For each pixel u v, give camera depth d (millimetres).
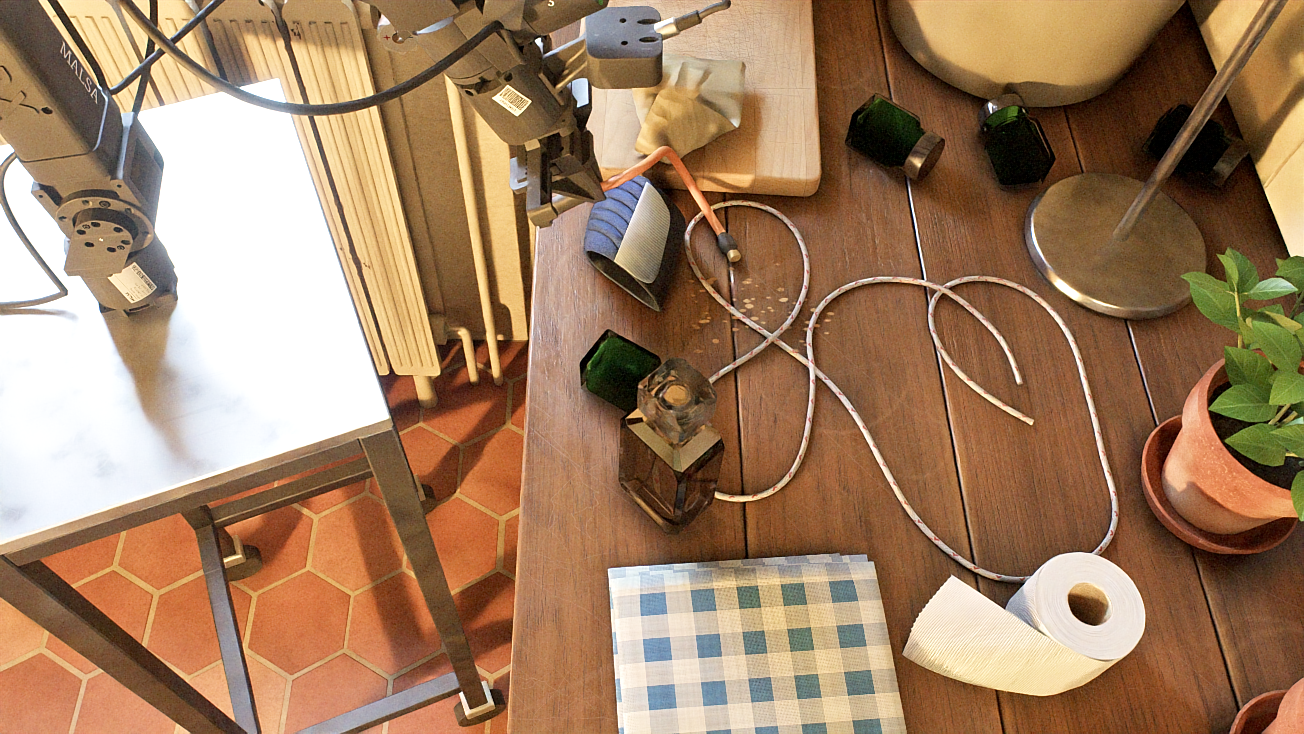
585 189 773
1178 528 730
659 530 735
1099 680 693
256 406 773
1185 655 704
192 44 1122
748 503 748
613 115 905
